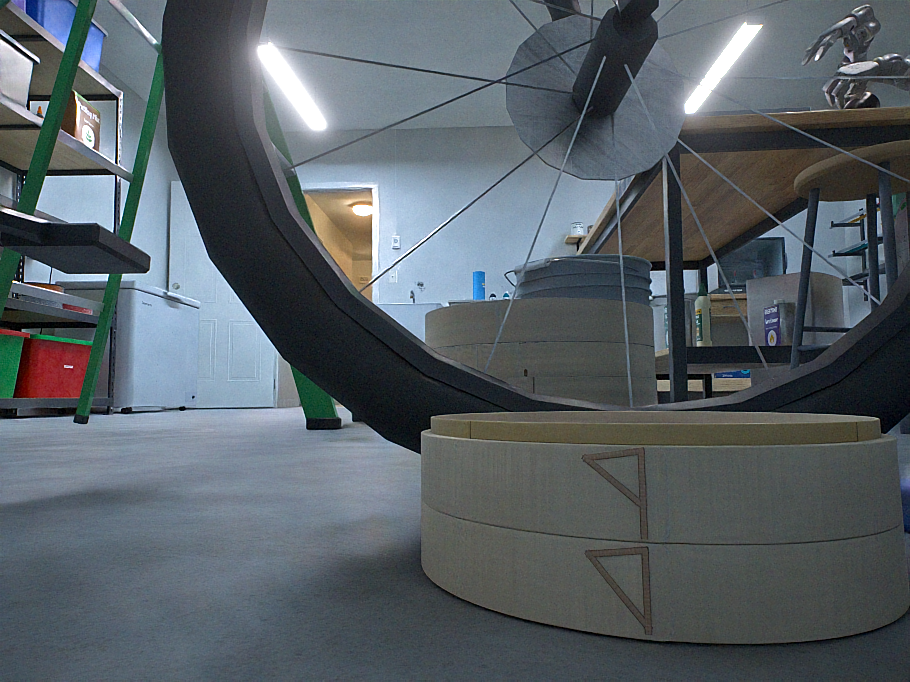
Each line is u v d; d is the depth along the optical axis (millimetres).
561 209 5745
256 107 461
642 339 617
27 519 418
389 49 4569
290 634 205
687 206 2544
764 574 195
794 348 1538
